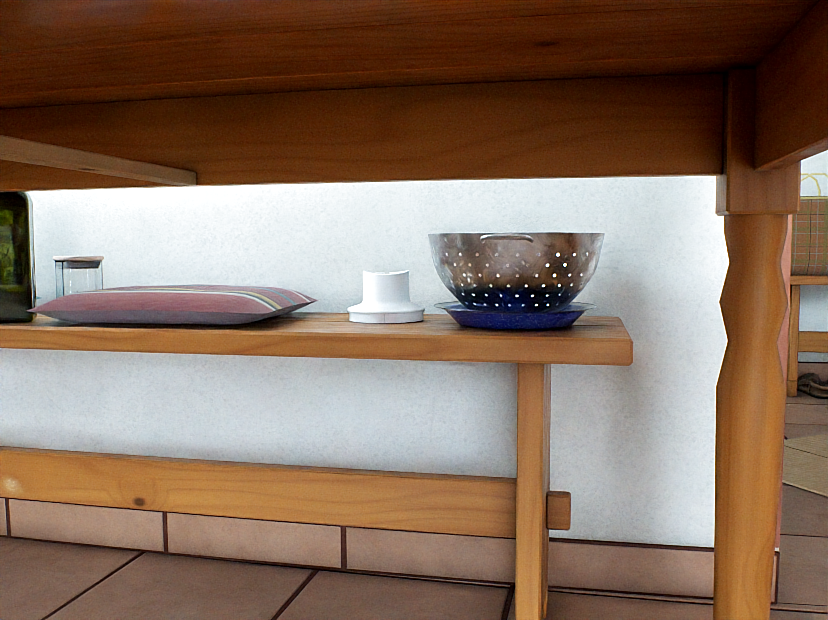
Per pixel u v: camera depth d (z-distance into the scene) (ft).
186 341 3.313
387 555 4.299
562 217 3.990
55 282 4.634
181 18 1.878
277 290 3.859
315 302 4.301
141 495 3.921
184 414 4.522
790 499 5.533
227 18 1.884
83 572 4.321
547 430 3.548
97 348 3.406
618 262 3.949
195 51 2.198
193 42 2.101
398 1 1.764
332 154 2.762
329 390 4.324
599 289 3.979
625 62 2.351
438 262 3.369
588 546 4.061
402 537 4.272
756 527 2.496
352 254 4.236
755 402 2.459
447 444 4.208
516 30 2.005
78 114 2.959
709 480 3.937
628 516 4.036
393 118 2.707
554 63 2.368
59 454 4.013
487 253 3.141
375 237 4.202
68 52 2.184
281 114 2.790
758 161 2.335
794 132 1.933
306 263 4.295
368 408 4.285
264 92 2.796
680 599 3.971
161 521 4.578
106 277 4.559
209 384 4.473
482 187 4.063
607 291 3.972
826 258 9.364
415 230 4.154
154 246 4.479
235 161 2.840
